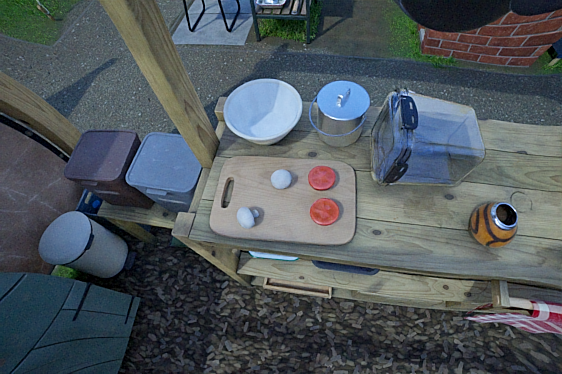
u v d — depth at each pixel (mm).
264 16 2072
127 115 1993
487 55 1995
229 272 1081
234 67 2150
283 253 658
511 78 1982
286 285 1332
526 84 1947
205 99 2015
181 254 1512
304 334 1306
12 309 779
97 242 1257
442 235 640
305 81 2044
